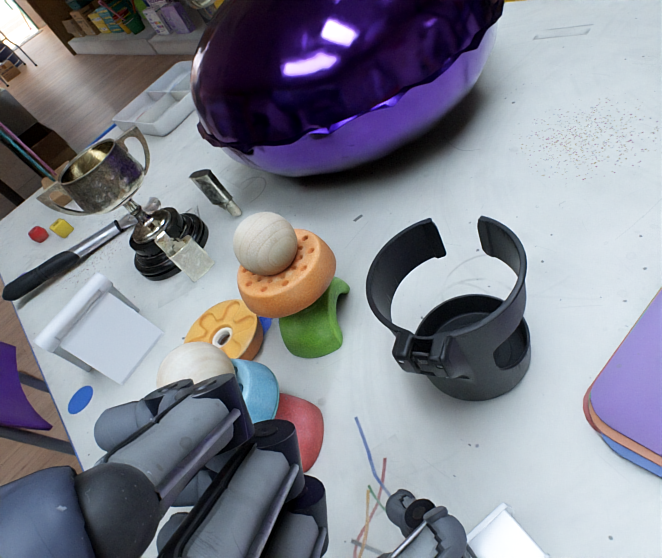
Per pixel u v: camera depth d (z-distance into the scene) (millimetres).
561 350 302
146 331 476
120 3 4336
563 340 306
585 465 256
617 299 308
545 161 416
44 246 771
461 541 151
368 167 525
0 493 60
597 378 281
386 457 305
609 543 231
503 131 466
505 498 262
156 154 822
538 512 251
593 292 318
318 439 327
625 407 258
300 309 336
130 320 469
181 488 77
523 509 255
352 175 528
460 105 527
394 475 296
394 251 292
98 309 453
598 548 231
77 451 430
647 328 280
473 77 423
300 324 370
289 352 399
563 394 284
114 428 112
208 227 587
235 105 411
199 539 77
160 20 3526
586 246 343
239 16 414
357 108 382
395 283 301
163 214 549
